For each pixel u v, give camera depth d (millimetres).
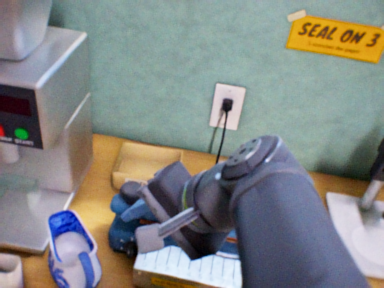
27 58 657
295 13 808
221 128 1006
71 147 788
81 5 858
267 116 967
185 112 991
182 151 966
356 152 997
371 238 851
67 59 688
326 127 964
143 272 685
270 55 872
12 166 823
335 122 953
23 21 588
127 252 730
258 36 849
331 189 998
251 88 927
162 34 875
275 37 846
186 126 1016
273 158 351
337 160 1019
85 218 831
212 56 891
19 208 803
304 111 945
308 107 937
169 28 864
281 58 873
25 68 631
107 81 965
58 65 658
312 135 983
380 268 791
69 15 876
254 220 273
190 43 879
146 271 682
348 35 822
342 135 972
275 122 974
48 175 825
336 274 188
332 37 828
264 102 945
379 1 776
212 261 711
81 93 792
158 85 954
